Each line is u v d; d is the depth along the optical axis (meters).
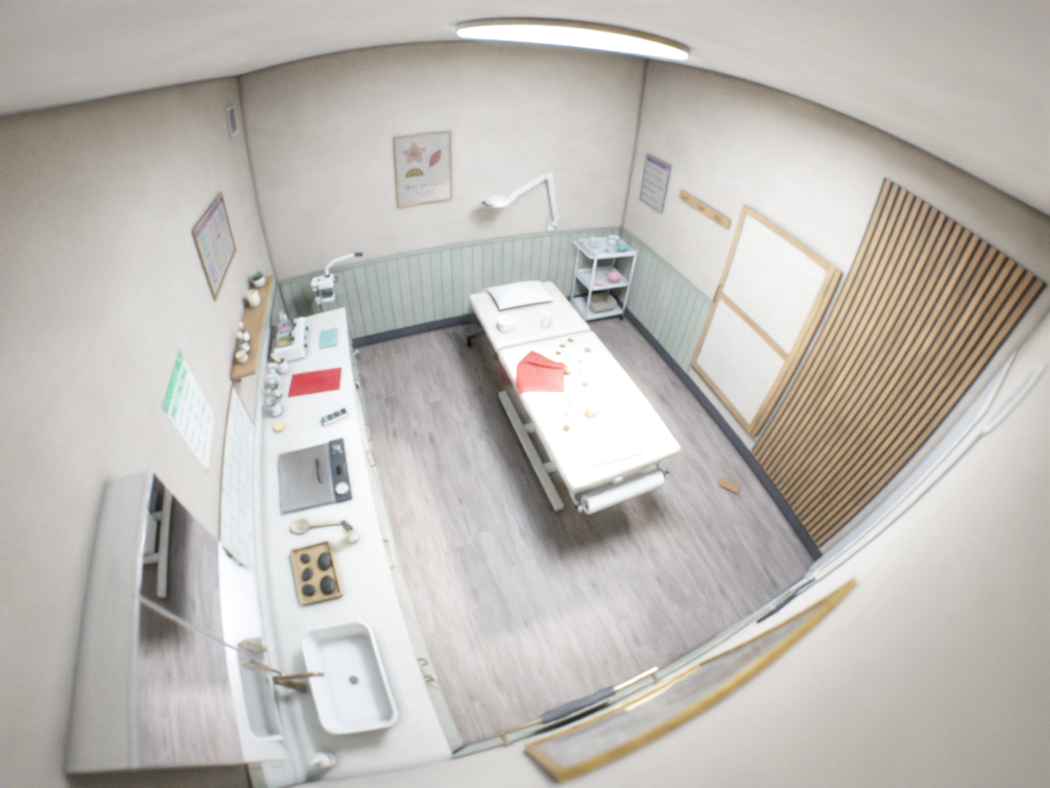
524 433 3.198
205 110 1.400
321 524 1.721
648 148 3.271
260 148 2.305
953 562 0.192
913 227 1.364
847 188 1.688
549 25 0.898
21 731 0.217
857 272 1.817
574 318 3.146
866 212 1.625
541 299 3.204
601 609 2.337
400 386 3.576
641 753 0.317
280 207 2.703
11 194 0.364
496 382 3.663
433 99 2.591
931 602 0.171
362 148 2.667
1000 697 0.058
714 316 3.127
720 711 0.326
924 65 0.234
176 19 0.272
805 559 2.500
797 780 0.104
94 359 0.672
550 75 2.719
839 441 2.188
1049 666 0.050
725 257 2.876
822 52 0.409
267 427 2.100
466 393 3.556
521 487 2.950
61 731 0.272
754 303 2.682
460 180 3.167
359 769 1.000
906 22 0.167
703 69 2.301
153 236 1.021
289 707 1.125
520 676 2.026
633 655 2.116
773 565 2.493
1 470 0.335
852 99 0.798
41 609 0.337
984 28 0.115
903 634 0.168
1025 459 0.199
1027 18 0.084
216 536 1.200
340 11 0.552
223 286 1.798
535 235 3.780
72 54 0.228
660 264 3.651
